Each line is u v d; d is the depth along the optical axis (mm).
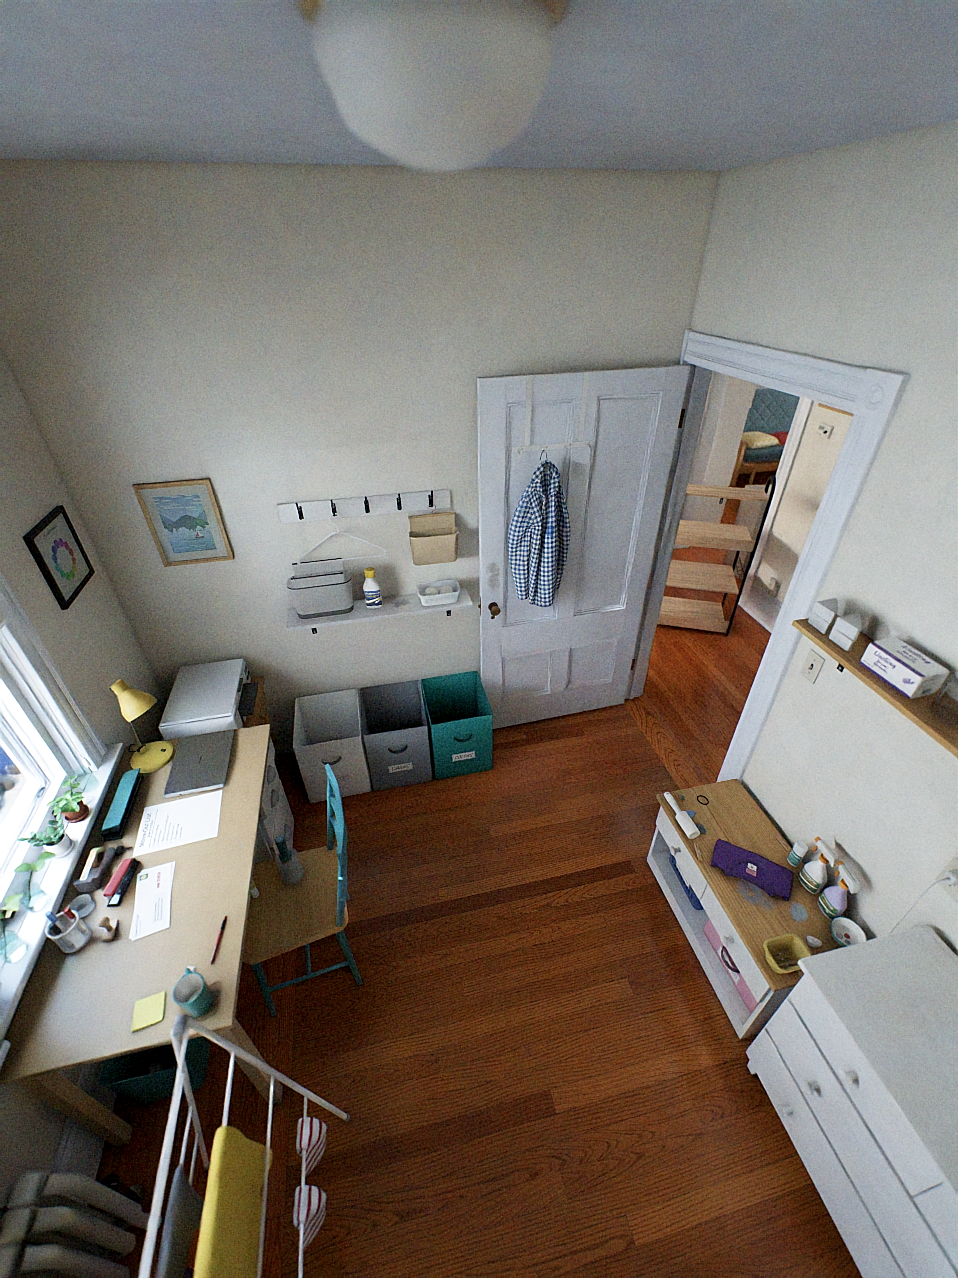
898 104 1149
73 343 1944
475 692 3297
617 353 2383
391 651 3028
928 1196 1249
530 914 2459
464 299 2136
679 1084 1953
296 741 2827
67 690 1979
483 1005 2164
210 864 1871
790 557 3982
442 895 2536
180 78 927
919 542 1522
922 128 1369
